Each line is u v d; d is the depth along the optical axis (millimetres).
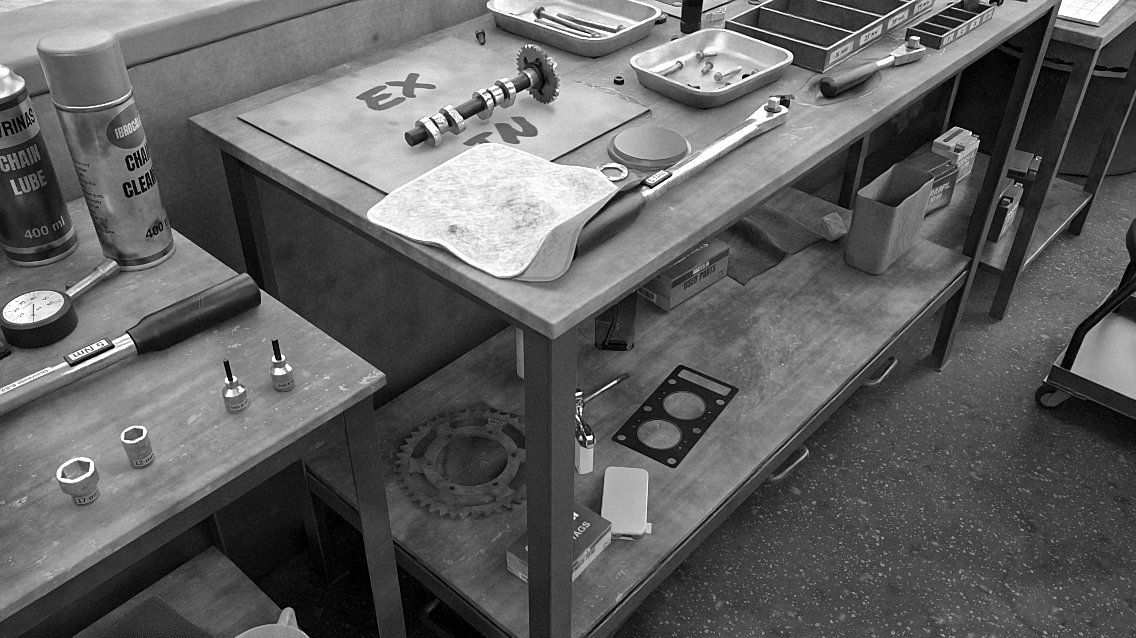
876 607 1534
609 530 1276
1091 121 2590
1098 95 2547
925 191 1810
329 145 1035
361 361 816
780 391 1547
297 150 1033
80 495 678
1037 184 1955
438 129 1034
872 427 1864
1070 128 1876
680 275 1684
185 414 761
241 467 723
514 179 961
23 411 762
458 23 1382
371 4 1255
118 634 1223
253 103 1125
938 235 2203
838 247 1890
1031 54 1636
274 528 1528
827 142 1065
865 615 1521
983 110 2763
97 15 1065
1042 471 1777
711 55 1241
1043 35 1580
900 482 1750
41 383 758
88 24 1043
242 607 1281
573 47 1245
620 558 1276
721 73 1177
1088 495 1731
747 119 1066
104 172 856
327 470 1396
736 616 1516
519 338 1513
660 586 1560
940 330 1994
